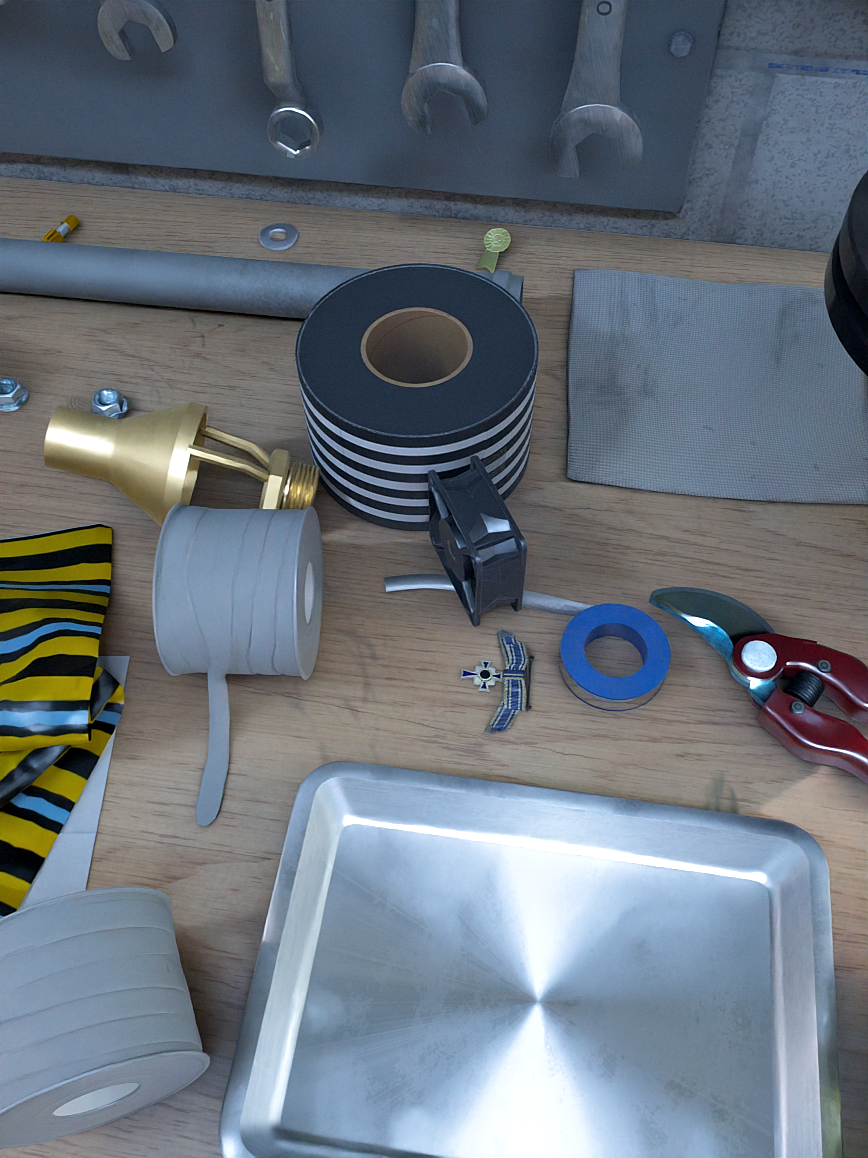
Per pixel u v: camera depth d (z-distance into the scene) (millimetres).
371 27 590
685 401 600
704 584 539
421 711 501
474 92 564
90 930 373
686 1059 414
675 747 489
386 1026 421
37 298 660
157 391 616
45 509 569
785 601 533
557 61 589
